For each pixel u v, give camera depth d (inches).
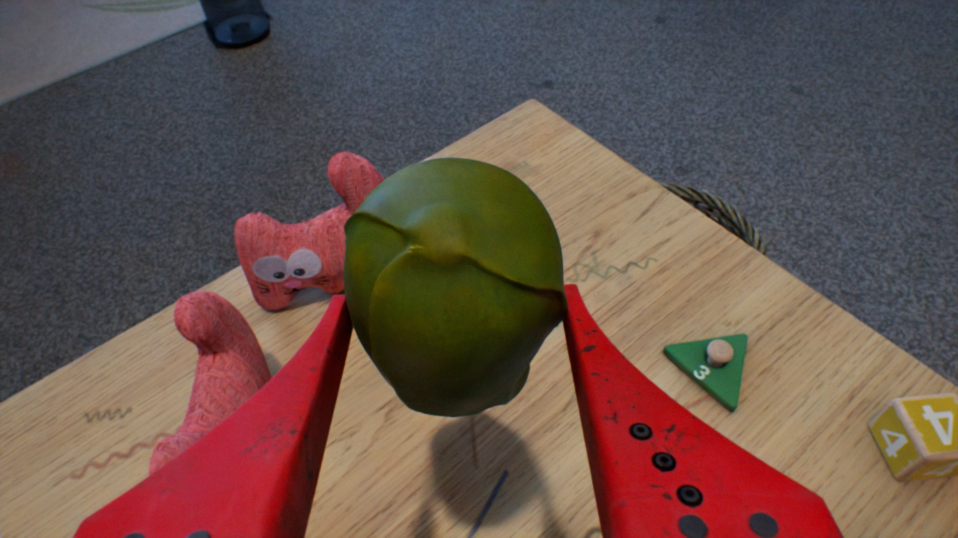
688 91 57.97
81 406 18.38
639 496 4.33
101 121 59.89
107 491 16.77
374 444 17.19
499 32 65.65
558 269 5.83
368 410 17.82
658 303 19.53
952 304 42.44
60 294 47.09
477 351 5.62
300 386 5.52
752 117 55.27
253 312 20.14
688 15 65.73
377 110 58.69
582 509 15.83
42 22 71.58
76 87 63.58
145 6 72.57
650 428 4.84
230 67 64.32
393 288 5.40
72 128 59.47
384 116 58.09
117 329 44.84
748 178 50.72
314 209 51.16
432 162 5.98
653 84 58.89
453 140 55.50
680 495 4.30
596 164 23.51
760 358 18.17
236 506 4.46
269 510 4.45
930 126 53.35
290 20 69.31
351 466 16.84
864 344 18.27
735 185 50.32
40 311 46.20
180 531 4.32
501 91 59.46
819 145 52.64
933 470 15.19
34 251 49.94
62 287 47.50
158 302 46.14
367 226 5.67
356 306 5.84
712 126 54.82
